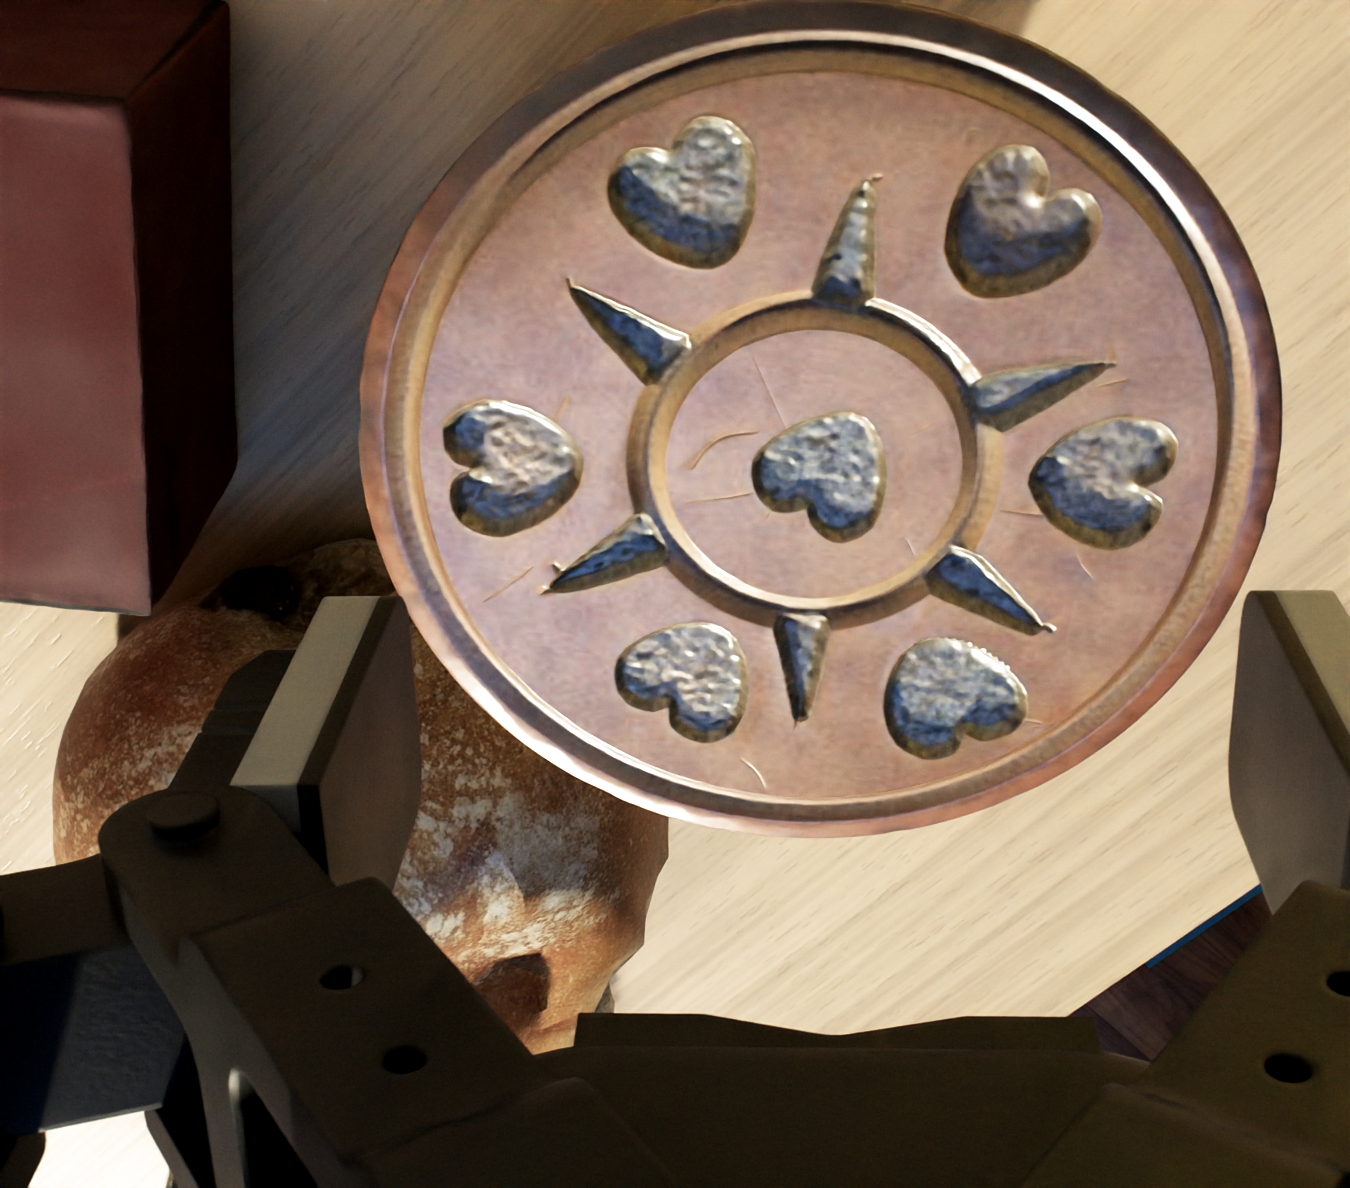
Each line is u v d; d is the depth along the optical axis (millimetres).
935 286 227
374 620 175
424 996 115
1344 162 300
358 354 324
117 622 351
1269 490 237
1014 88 217
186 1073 144
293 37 300
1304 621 168
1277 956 115
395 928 121
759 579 246
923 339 231
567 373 234
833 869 367
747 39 216
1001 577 244
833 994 380
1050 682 250
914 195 222
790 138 220
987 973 376
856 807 262
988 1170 109
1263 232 305
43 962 137
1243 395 232
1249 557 242
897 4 213
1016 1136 111
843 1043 121
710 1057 118
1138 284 225
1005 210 225
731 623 249
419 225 228
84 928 140
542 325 232
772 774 259
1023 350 230
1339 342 313
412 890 301
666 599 248
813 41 216
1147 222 222
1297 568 332
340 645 171
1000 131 218
